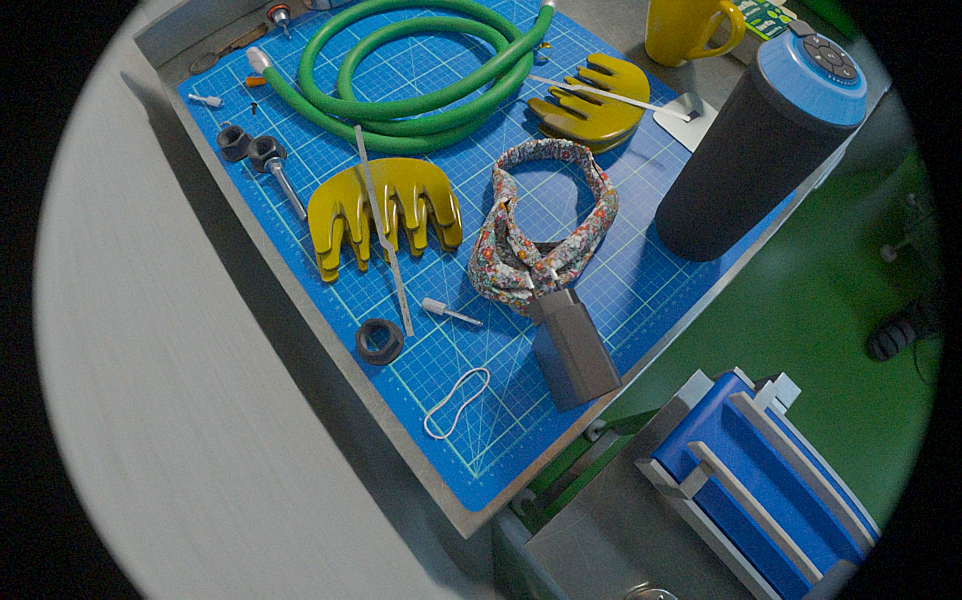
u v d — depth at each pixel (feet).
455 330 1.086
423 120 1.234
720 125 0.800
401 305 1.090
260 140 1.269
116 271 0.639
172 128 1.865
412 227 1.124
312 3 1.585
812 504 0.922
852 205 4.739
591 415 1.014
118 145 1.040
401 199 1.150
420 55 1.489
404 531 1.132
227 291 1.214
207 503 0.479
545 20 1.413
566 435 0.996
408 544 1.077
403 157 1.302
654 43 1.424
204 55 1.513
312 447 0.976
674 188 1.035
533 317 0.868
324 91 1.420
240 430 0.704
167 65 1.530
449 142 1.281
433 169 1.185
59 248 0.491
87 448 0.343
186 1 1.409
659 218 1.128
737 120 0.741
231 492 0.546
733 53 1.531
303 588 0.528
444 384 1.033
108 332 0.513
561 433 0.989
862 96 0.581
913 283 4.330
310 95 1.326
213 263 1.269
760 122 0.691
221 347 0.883
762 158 0.735
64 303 0.443
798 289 4.285
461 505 0.936
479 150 1.313
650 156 1.310
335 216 1.141
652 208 1.234
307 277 1.142
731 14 1.152
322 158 1.302
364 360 1.045
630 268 1.157
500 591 1.601
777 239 4.522
